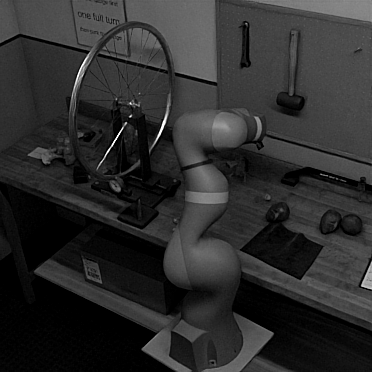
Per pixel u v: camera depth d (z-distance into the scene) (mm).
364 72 2362
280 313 3121
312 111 2572
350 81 2412
